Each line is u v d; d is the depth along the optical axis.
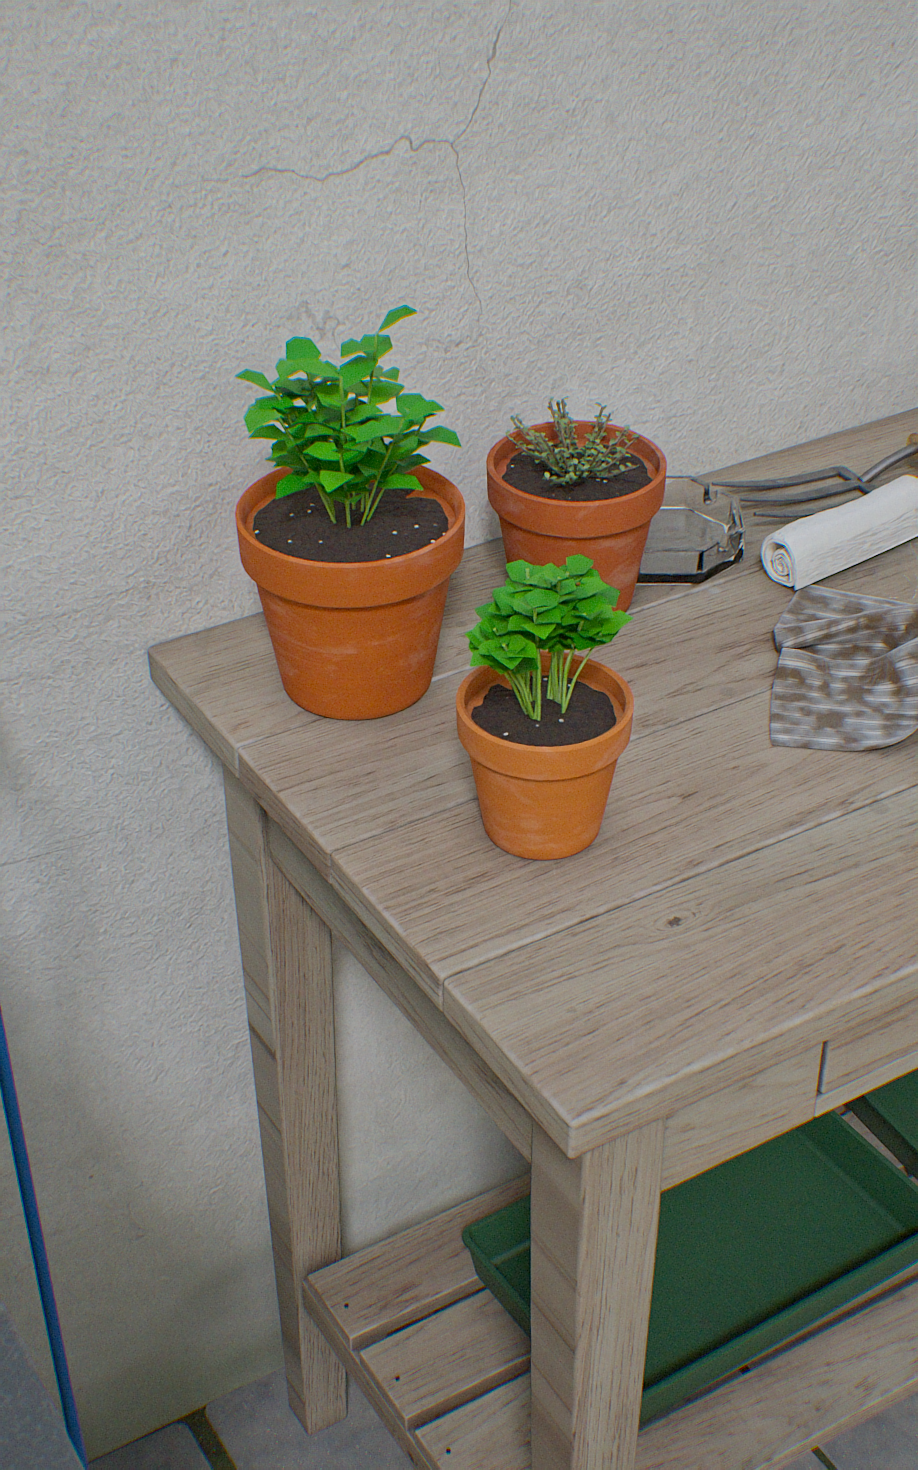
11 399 1.365
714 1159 1.304
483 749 1.264
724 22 1.514
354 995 1.830
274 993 1.640
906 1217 1.856
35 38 1.254
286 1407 2.005
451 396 1.557
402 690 1.436
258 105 1.353
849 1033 1.309
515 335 1.557
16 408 1.370
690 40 1.506
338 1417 1.985
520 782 1.270
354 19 1.360
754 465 1.741
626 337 1.618
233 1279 1.936
